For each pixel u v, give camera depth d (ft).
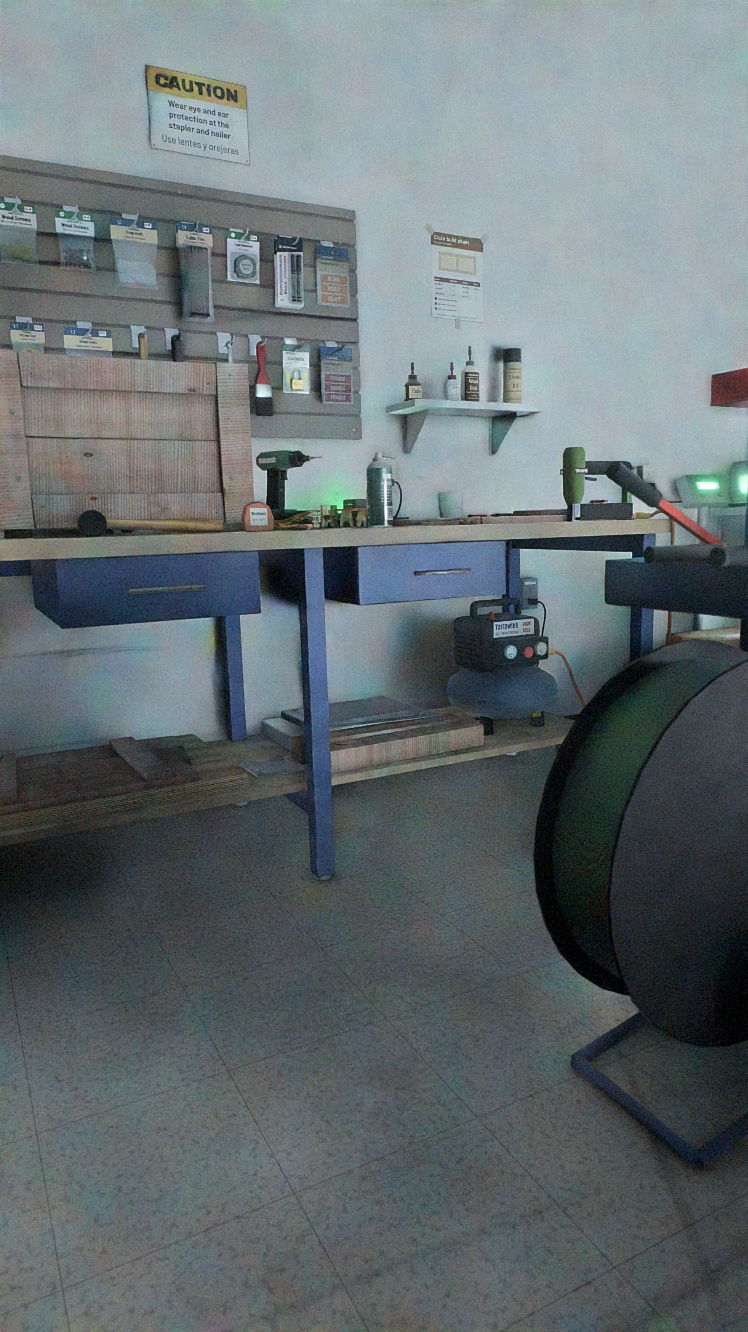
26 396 6.105
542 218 10.159
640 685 4.189
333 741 8.197
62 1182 3.952
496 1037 4.962
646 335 11.151
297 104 8.620
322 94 8.724
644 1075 4.593
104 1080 4.671
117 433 6.428
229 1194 3.855
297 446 9.128
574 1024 5.068
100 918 6.601
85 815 6.783
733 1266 3.420
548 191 10.145
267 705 9.386
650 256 10.998
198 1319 3.254
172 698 8.876
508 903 6.671
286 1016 5.229
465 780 9.807
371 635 9.870
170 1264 3.499
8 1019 5.276
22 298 7.640
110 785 6.986
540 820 4.075
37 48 7.494
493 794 9.288
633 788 3.629
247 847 7.962
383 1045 4.915
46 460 6.224
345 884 7.098
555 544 9.565
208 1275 3.443
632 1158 4.005
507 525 7.361
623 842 3.632
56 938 6.299
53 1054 4.913
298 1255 3.525
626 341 11.010
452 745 8.399
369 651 9.887
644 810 3.665
